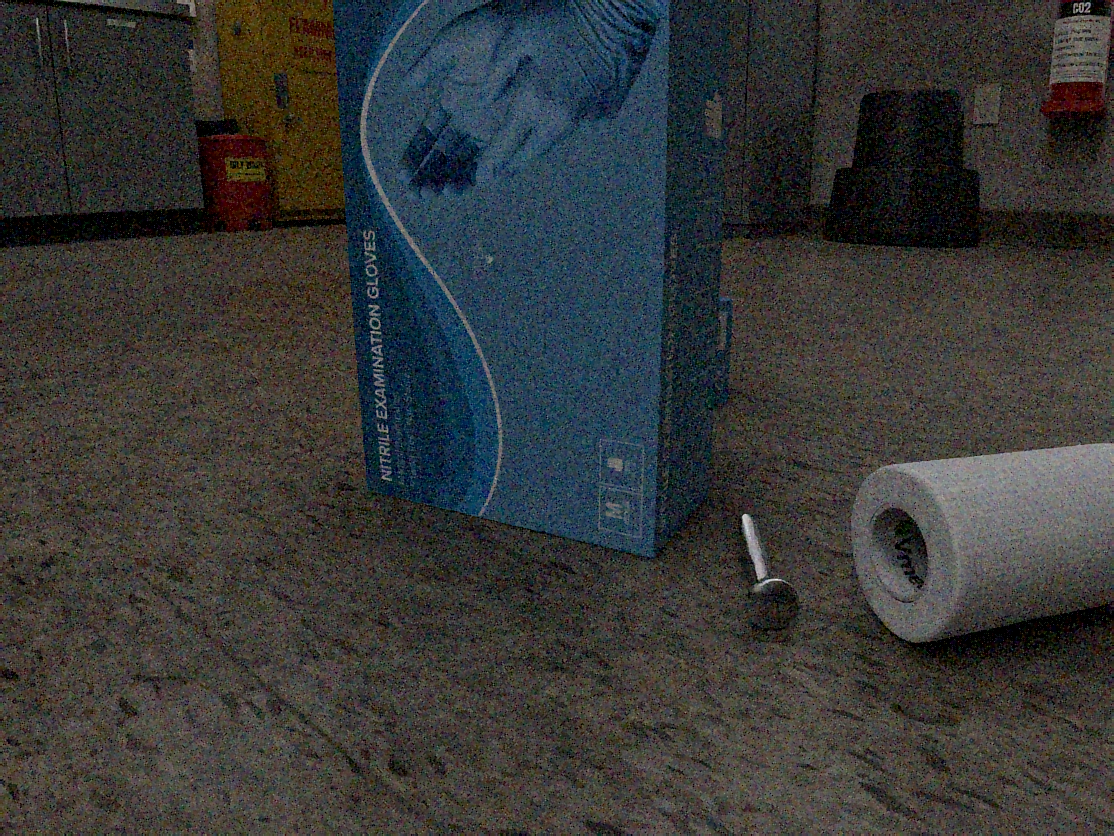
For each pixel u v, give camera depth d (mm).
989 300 813
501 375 233
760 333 598
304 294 873
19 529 242
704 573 214
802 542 233
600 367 215
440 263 234
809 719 152
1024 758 137
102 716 152
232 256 1556
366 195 242
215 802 130
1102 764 134
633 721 153
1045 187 1928
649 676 168
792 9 2067
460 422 246
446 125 220
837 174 1969
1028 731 145
